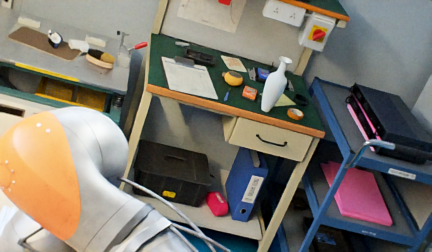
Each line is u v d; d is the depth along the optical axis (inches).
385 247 125.57
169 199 117.20
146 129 129.95
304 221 123.37
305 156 107.22
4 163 39.08
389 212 114.28
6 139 39.64
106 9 116.69
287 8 104.95
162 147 121.57
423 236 108.31
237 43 119.68
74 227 38.78
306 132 103.44
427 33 123.28
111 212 38.65
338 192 112.42
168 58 108.24
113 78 101.51
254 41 119.70
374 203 113.31
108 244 38.31
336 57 124.53
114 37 119.49
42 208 38.79
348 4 119.22
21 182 38.63
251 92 105.76
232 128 103.53
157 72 102.37
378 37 123.00
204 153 133.80
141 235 38.24
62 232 39.37
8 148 39.15
